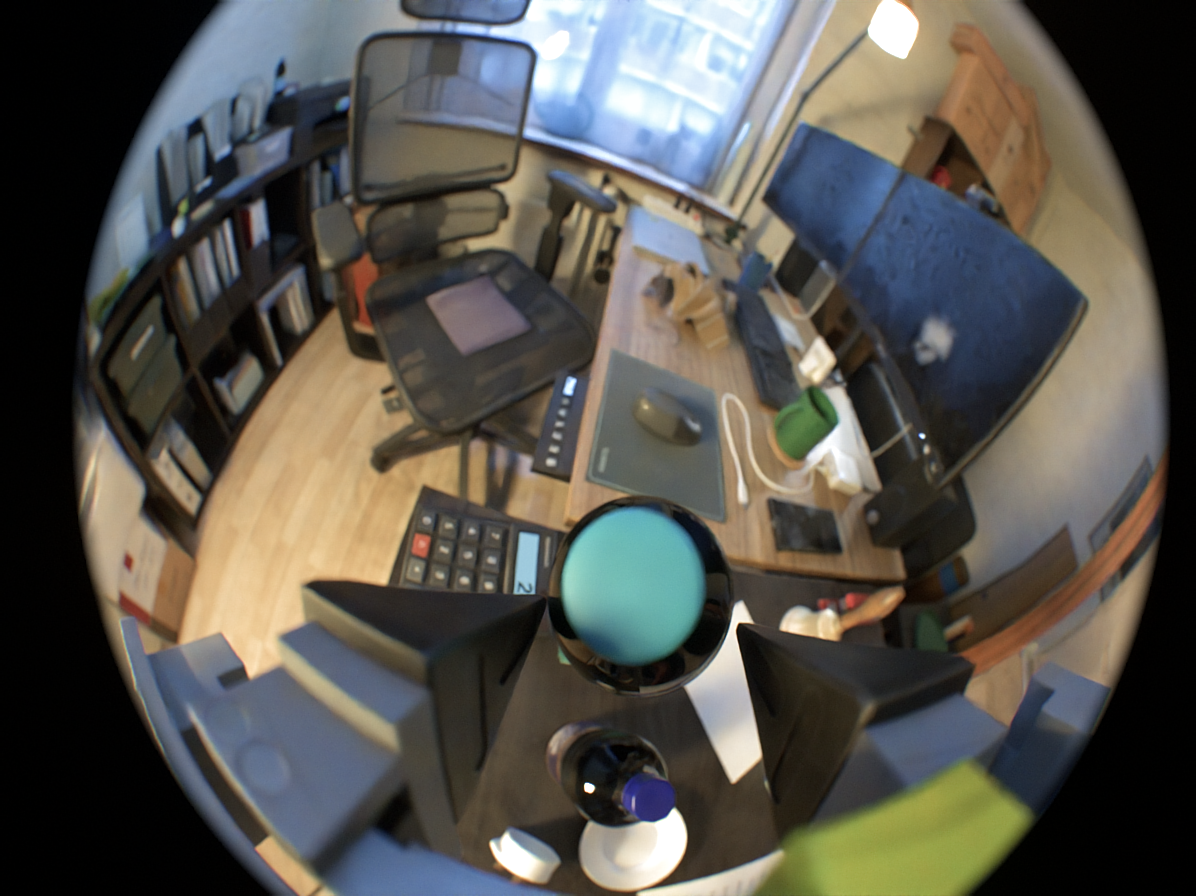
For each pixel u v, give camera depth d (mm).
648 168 1153
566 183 774
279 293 921
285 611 590
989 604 838
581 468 405
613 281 689
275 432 855
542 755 215
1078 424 516
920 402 373
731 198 1272
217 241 449
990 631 768
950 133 611
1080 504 442
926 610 821
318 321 1166
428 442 1021
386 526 900
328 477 887
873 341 516
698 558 54
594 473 404
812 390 534
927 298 388
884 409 1041
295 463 846
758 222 1233
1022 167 461
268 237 718
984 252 262
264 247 672
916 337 405
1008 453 998
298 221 848
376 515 903
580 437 438
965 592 1066
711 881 151
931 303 378
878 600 261
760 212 1202
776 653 57
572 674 269
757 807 215
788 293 1096
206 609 390
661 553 54
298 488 811
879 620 411
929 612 828
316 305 1139
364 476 952
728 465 493
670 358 596
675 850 169
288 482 800
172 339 325
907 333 428
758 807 215
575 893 129
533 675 257
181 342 380
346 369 1137
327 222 394
